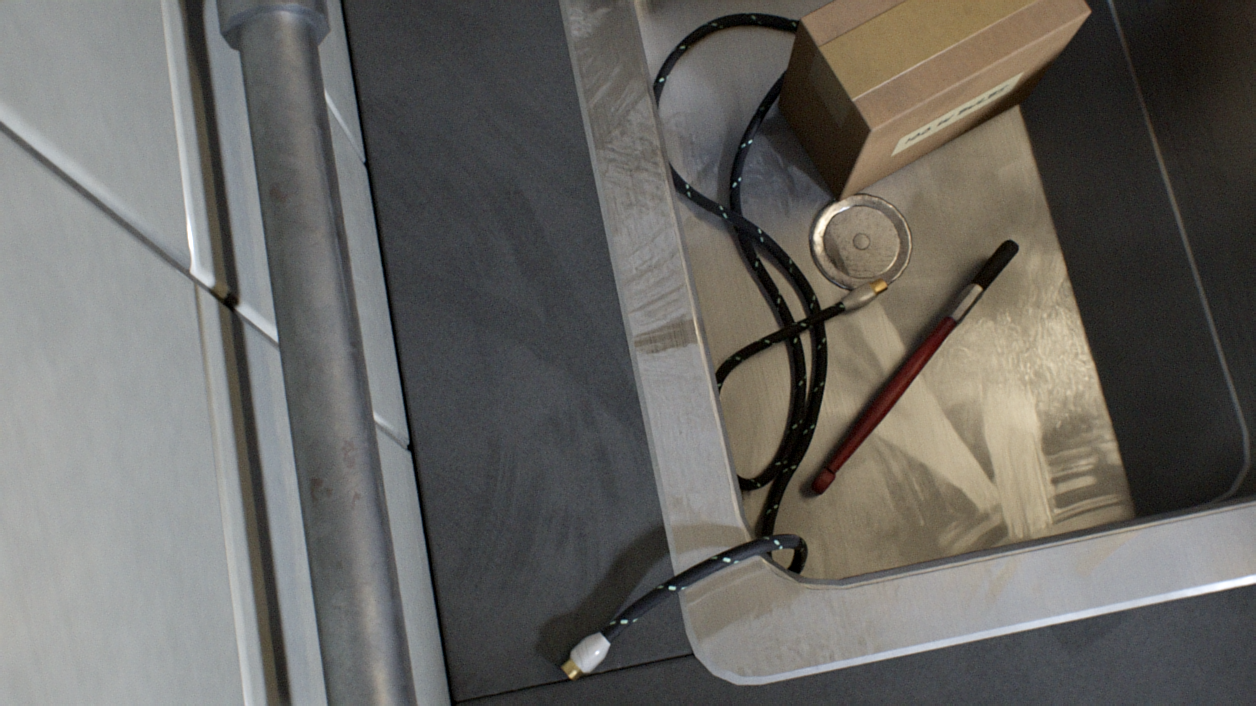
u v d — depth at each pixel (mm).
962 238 803
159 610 245
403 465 573
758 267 791
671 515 596
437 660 563
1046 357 784
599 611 588
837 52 701
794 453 765
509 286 624
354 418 308
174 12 338
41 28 242
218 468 302
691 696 579
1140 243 801
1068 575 588
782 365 784
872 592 587
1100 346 786
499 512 599
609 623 579
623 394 611
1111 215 806
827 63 700
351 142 612
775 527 761
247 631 298
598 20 655
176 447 273
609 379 613
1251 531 592
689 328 617
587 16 656
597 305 622
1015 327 789
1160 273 797
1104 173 812
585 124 643
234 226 357
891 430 774
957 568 589
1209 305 788
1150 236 802
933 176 813
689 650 584
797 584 588
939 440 773
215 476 296
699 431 605
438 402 611
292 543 353
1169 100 788
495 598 589
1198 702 577
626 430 607
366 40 656
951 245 802
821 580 591
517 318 621
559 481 602
